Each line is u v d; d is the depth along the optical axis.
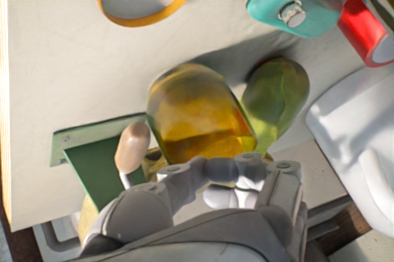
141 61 0.370
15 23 0.280
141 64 0.374
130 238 0.163
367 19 0.415
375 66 0.464
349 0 0.427
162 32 0.350
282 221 0.178
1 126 0.414
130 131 0.345
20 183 0.456
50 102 0.364
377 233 0.852
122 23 0.313
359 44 0.433
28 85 0.335
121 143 0.356
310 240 0.886
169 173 0.239
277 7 0.337
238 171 0.248
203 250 0.159
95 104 0.394
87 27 0.310
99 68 0.354
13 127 0.371
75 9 0.292
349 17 0.432
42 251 1.053
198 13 0.350
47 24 0.292
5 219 1.205
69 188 0.516
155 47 0.363
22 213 0.518
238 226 0.169
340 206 0.823
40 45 0.305
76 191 0.532
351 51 0.535
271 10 0.337
